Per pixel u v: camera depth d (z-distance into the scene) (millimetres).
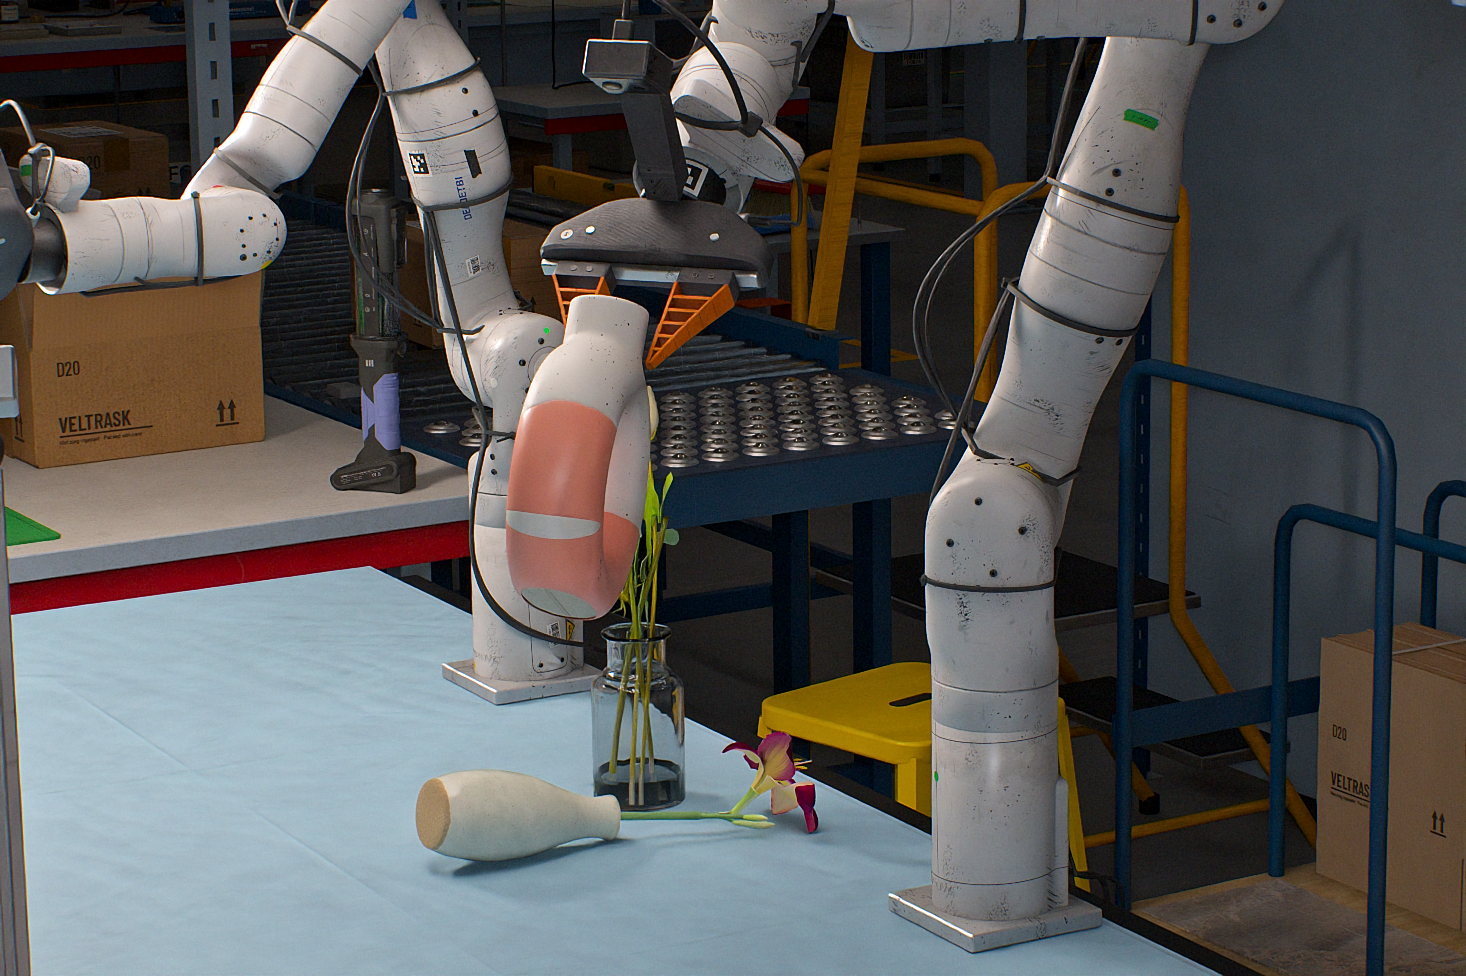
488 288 3312
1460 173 5356
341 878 2826
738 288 2306
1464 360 5397
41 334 4389
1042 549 2606
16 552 3995
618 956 2644
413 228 5317
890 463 4552
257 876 2833
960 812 2658
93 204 3012
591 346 2212
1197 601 5401
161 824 2967
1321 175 5622
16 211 2918
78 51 9925
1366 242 5551
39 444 4416
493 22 10532
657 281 2336
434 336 5189
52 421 4419
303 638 3544
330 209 6426
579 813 2873
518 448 2174
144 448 4487
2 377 1730
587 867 2844
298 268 5946
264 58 16997
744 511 4453
